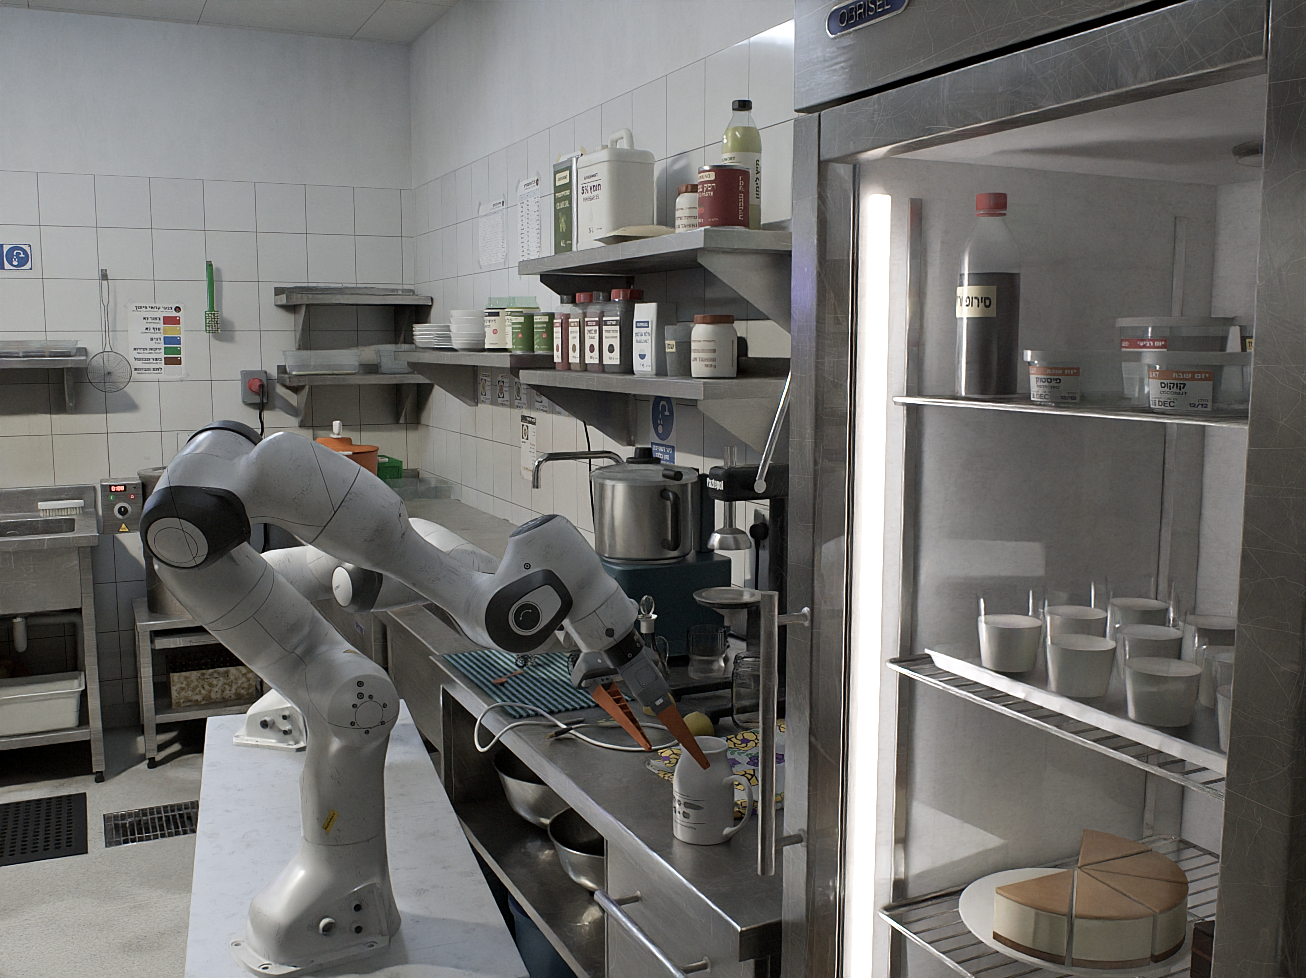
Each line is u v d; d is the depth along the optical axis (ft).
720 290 8.921
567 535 4.868
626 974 5.526
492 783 8.454
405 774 7.169
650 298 10.007
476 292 14.302
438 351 13.419
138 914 10.625
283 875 5.101
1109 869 4.118
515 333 11.268
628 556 7.901
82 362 14.314
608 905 5.232
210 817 6.503
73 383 15.125
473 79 13.980
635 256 8.042
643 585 7.862
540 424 12.558
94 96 14.865
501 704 7.011
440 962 4.983
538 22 11.992
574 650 6.132
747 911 4.512
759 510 8.236
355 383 15.694
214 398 15.897
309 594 7.566
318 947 4.983
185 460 4.476
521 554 4.819
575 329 9.510
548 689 7.366
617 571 7.841
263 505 4.439
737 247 7.272
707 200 7.299
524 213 12.645
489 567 6.427
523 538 4.826
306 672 5.027
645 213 9.162
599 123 10.761
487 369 14.077
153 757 14.301
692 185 8.285
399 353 14.050
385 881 5.190
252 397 15.935
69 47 14.680
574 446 11.727
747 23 8.357
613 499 7.897
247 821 6.452
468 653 8.217
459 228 14.788
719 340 7.685
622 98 10.291
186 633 14.374
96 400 15.275
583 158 9.321
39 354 14.371
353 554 4.539
